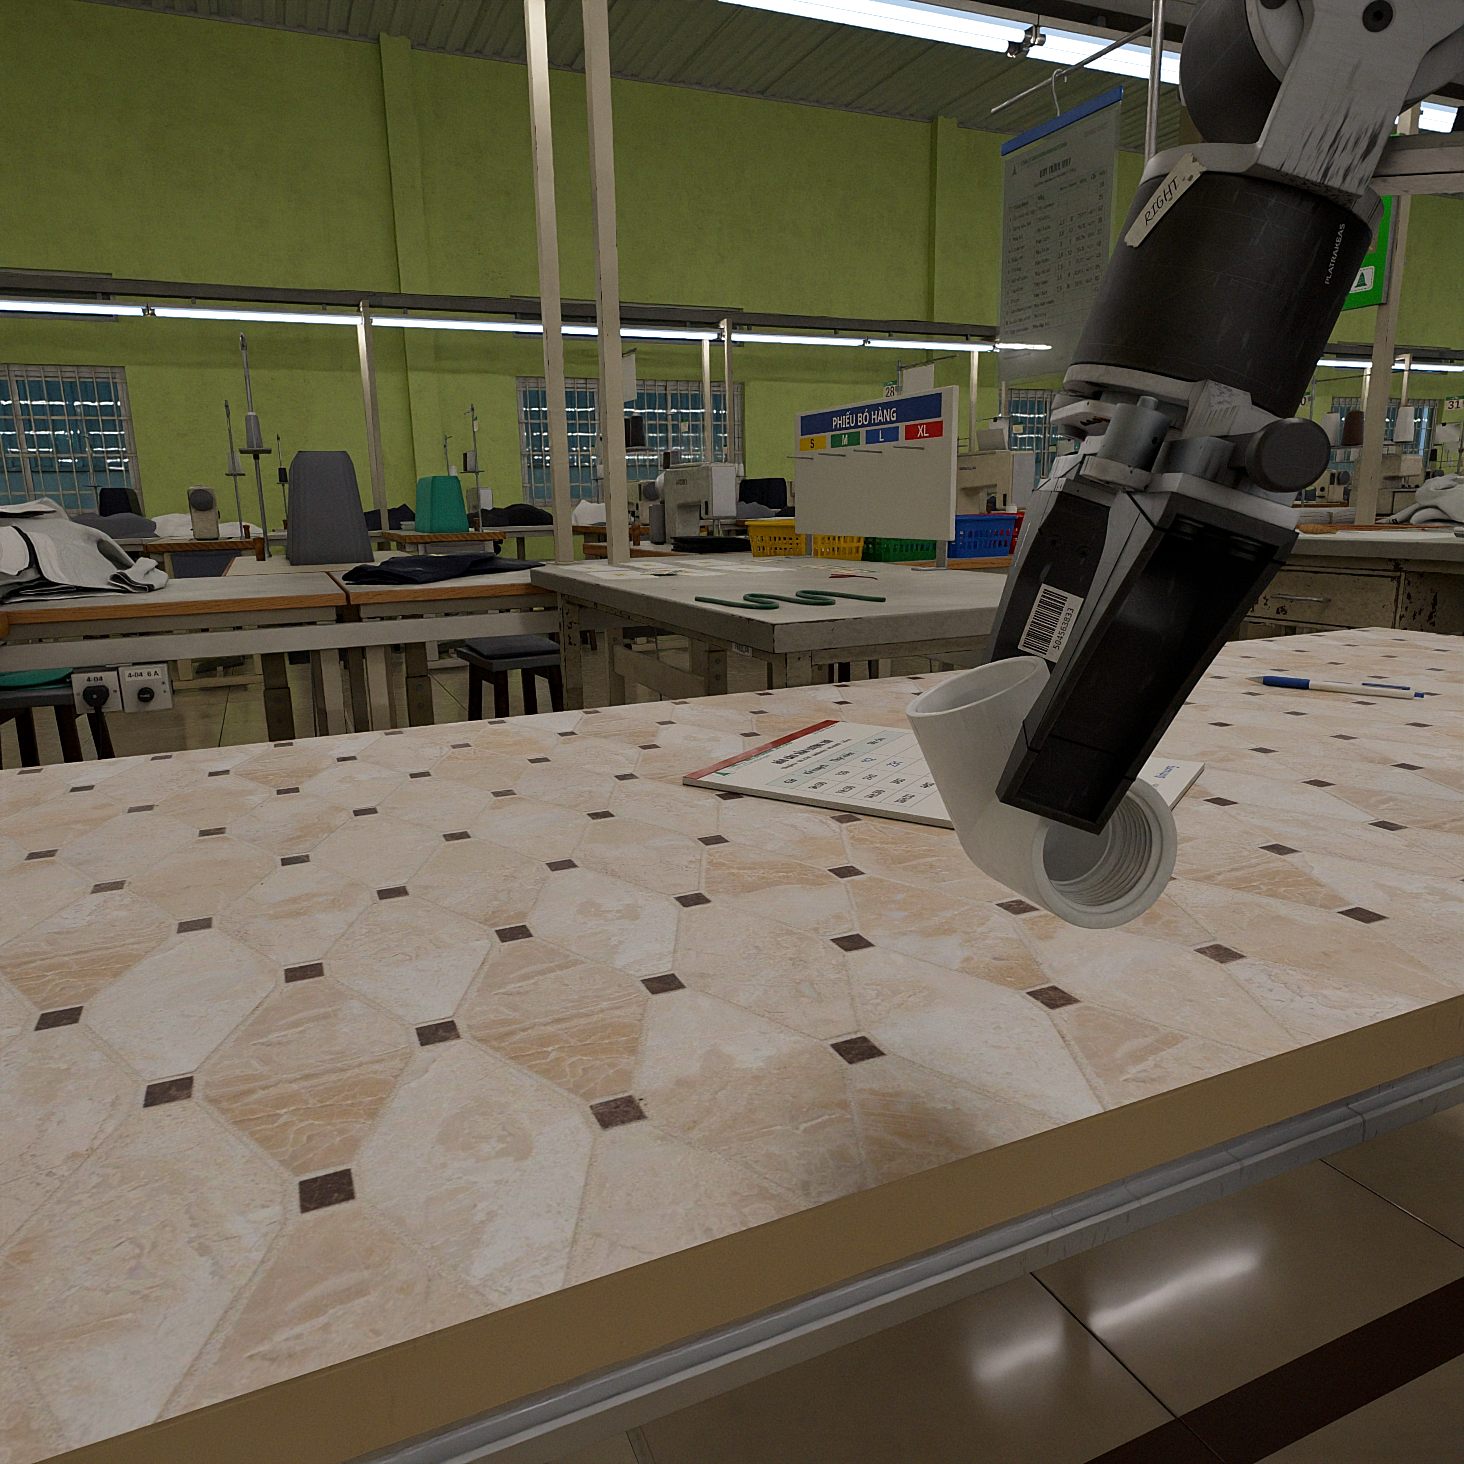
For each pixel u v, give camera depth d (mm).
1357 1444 998
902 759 744
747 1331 307
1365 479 3178
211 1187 301
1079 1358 1103
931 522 1772
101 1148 320
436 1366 249
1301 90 219
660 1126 325
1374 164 220
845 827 613
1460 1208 1318
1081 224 1329
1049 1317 1159
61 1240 280
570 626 2037
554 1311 259
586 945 458
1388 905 482
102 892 535
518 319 6850
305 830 630
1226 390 227
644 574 1783
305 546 2871
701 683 3201
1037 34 2644
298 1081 355
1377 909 478
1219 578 224
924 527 1792
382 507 6566
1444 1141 1452
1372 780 685
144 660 1836
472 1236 278
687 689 3317
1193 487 201
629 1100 339
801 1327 308
